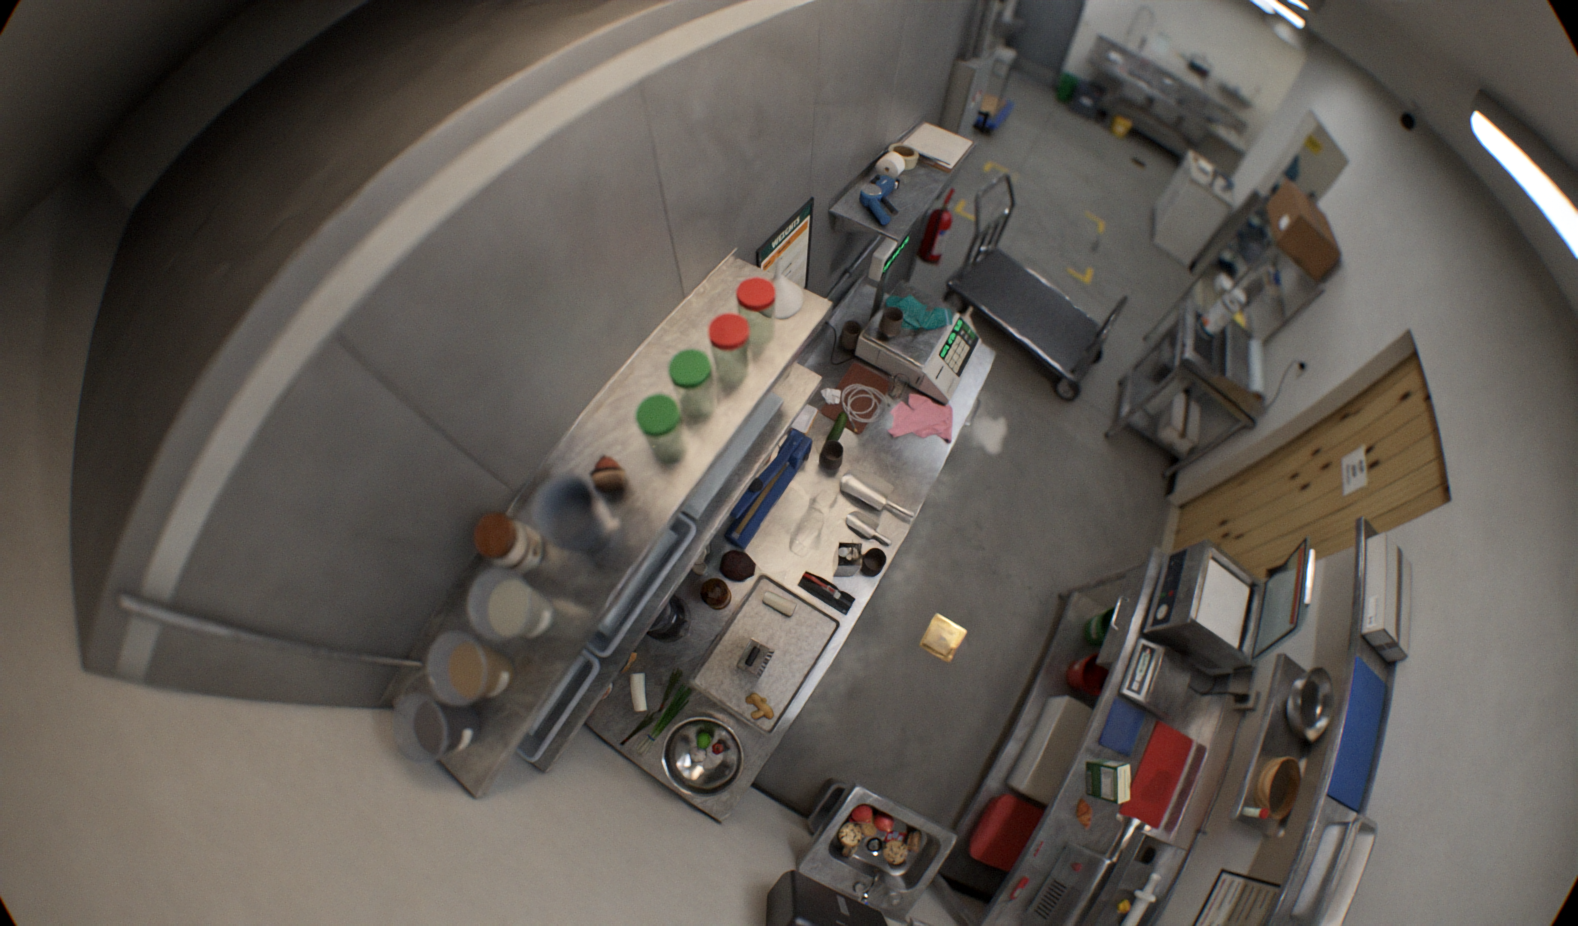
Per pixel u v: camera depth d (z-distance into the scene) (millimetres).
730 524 1764
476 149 436
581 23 486
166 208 516
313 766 419
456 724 646
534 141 501
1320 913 350
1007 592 2551
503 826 671
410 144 368
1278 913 450
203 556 301
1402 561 700
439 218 449
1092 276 3551
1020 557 2629
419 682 744
